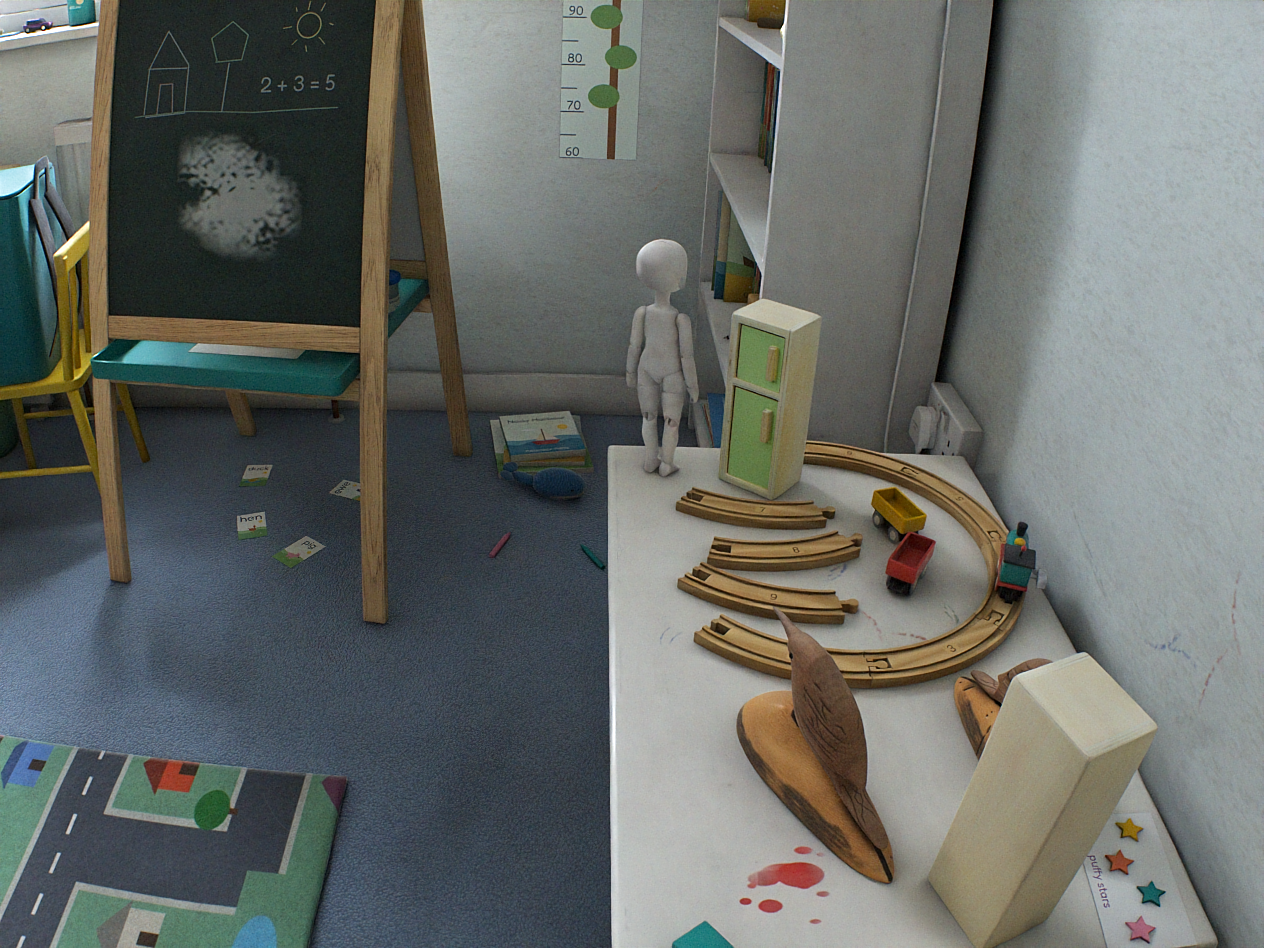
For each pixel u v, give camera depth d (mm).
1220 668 673
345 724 1393
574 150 1969
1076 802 516
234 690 1435
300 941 1052
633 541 1031
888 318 1304
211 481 1960
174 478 1963
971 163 1187
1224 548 680
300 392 1424
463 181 2000
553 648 1568
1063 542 978
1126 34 795
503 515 1898
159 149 1409
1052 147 986
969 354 1263
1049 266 1012
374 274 1425
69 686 1401
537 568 1754
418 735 1385
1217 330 691
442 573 1728
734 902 647
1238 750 634
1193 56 686
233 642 1532
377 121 1358
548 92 1905
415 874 1170
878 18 1091
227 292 1465
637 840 694
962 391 1289
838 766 675
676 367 1073
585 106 1920
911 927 624
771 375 1032
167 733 1341
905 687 846
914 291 1283
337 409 2196
